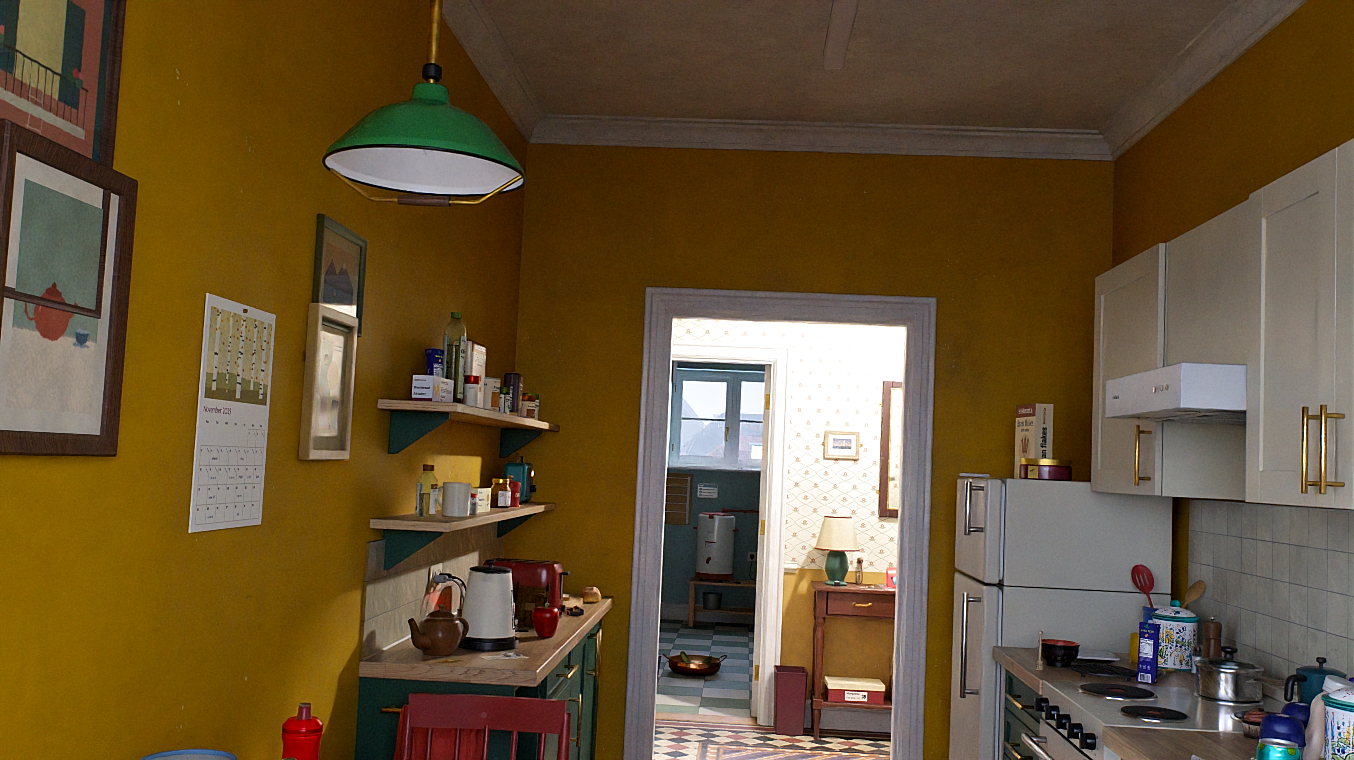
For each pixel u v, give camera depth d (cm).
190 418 203.8
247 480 226.8
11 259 150.9
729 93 444.2
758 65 411.8
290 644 253.6
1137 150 447.6
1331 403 225.8
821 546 646.5
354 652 296.3
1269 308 256.4
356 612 296.5
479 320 417.4
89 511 173.5
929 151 479.5
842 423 675.6
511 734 297.9
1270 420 253.6
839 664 666.1
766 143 482.4
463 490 331.2
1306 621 297.0
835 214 481.2
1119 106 438.5
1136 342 343.8
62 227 161.6
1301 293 241.8
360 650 299.9
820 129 477.4
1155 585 381.2
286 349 244.7
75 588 170.7
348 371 277.7
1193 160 389.6
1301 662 298.7
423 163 216.9
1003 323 474.3
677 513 1101.7
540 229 487.3
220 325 212.5
